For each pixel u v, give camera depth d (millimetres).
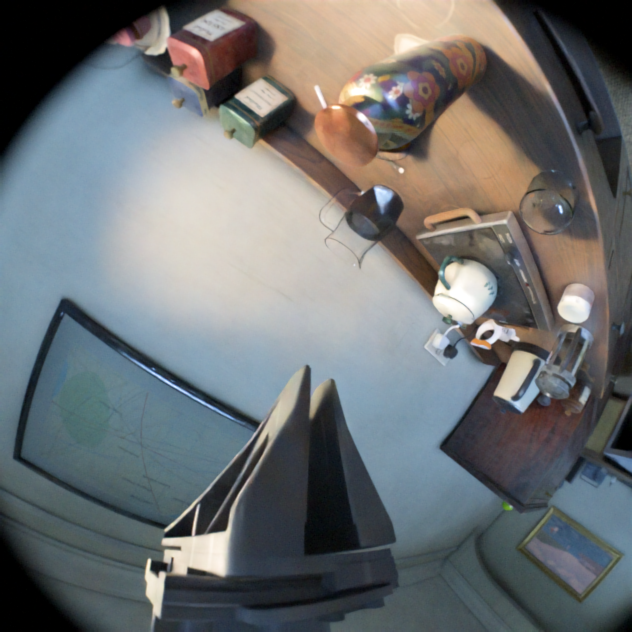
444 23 107
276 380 612
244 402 590
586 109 342
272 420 97
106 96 215
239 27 149
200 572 54
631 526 1069
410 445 922
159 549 572
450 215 379
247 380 578
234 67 217
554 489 988
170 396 490
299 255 547
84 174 269
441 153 298
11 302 251
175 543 60
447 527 1489
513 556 1728
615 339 547
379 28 138
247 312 534
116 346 397
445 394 920
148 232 385
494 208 337
